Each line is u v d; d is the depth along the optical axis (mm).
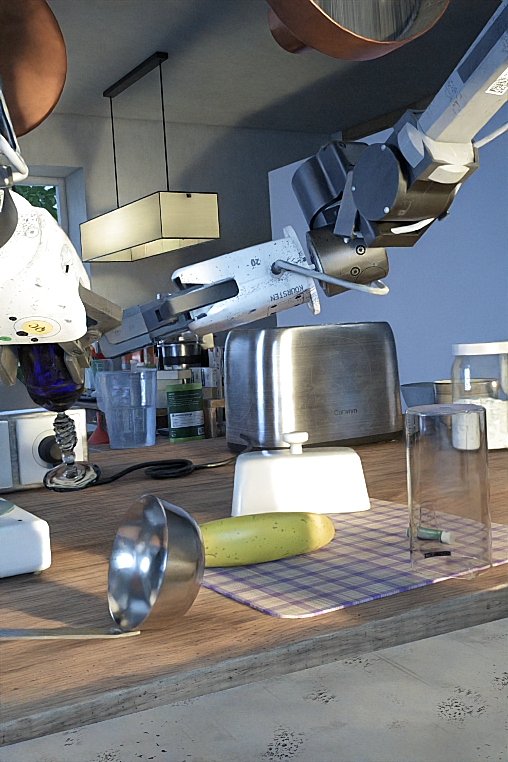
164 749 342
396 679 396
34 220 537
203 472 1171
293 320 3277
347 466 855
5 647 535
